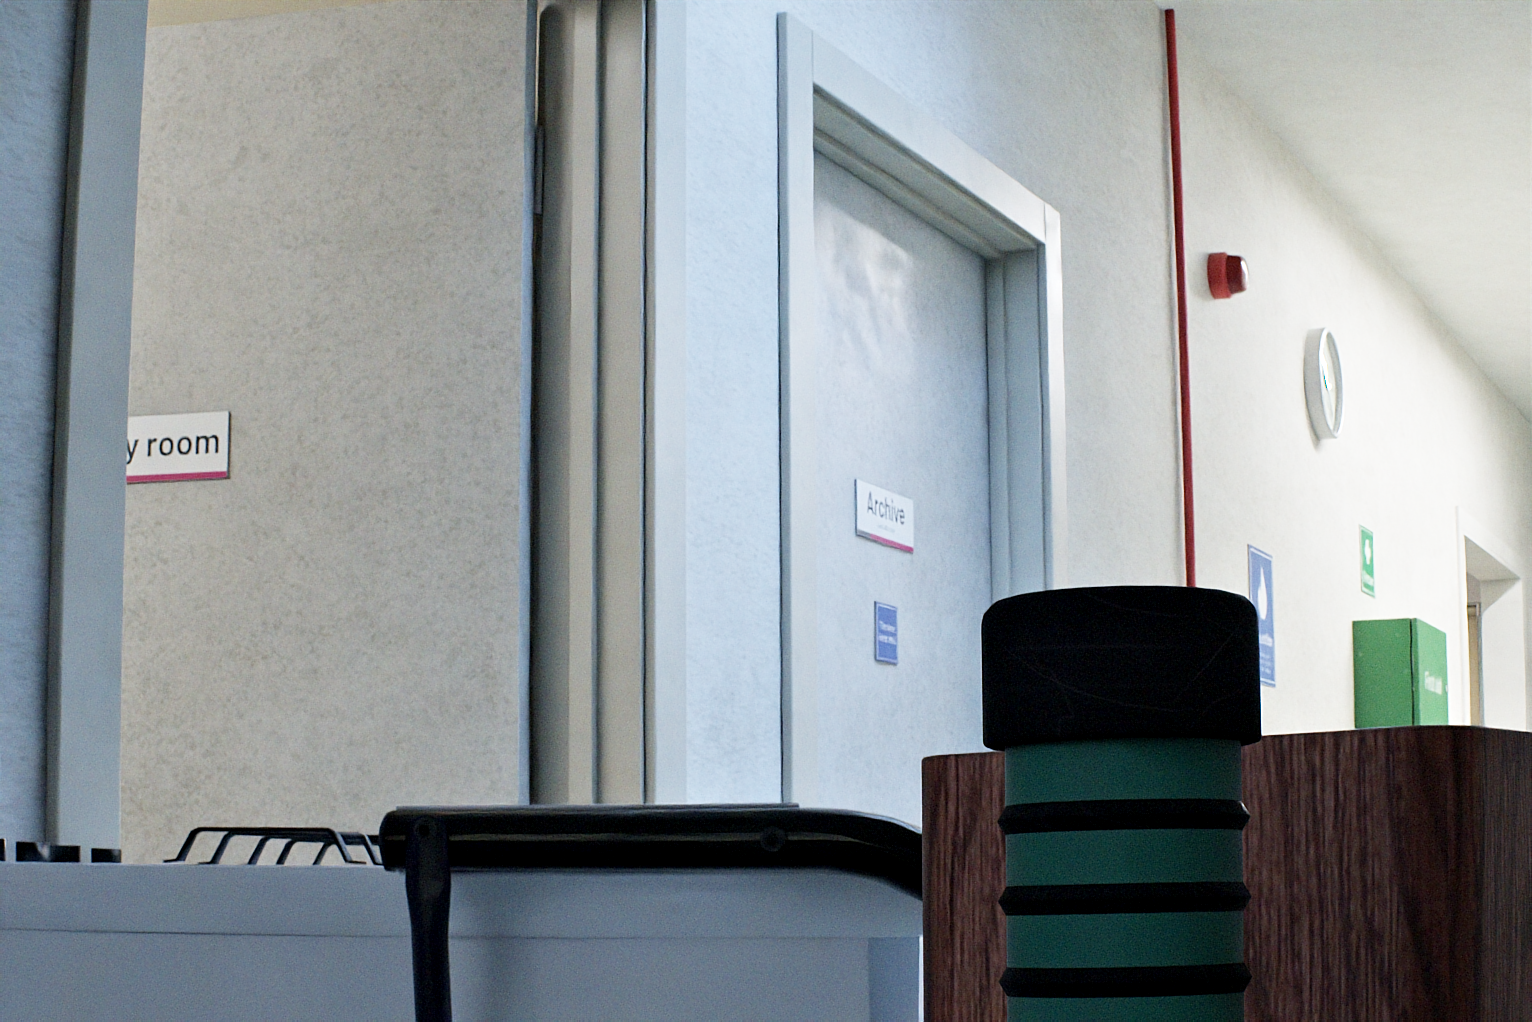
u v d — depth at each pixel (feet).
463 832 5.075
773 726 10.516
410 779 9.542
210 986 5.432
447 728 9.538
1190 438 16.179
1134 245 15.598
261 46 10.049
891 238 12.736
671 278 9.802
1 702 6.355
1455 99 18.301
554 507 9.709
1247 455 17.776
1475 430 26.837
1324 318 20.340
